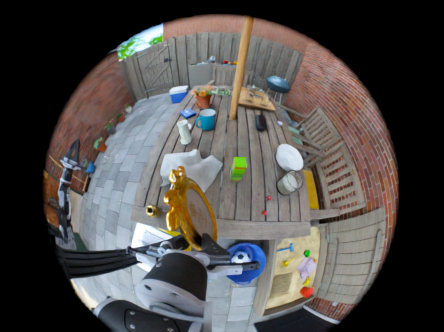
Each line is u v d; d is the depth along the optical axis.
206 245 0.159
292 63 0.829
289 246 0.898
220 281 0.887
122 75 0.789
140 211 0.376
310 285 0.708
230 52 0.963
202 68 1.179
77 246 0.474
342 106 0.475
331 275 0.516
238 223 0.387
